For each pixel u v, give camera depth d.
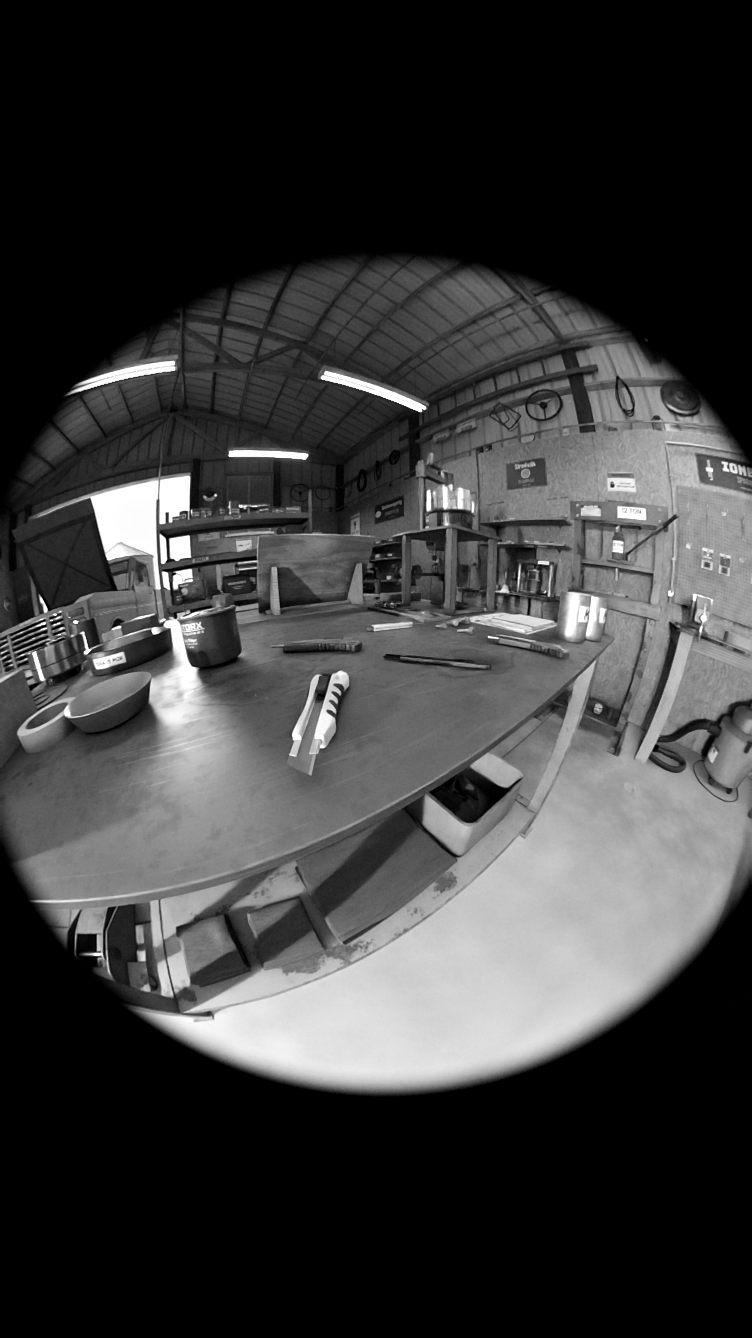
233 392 2.147
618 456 0.987
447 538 0.661
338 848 0.676
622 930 0.333
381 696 0.257
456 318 0.860
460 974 0.389
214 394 2.078
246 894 0.518
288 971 0.325
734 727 0.564
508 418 1.572
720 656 0.605
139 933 0.310
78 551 1.557
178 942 0.298
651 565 1.129
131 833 0.083
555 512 1.655
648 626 1.068
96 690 0.202
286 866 0.638
